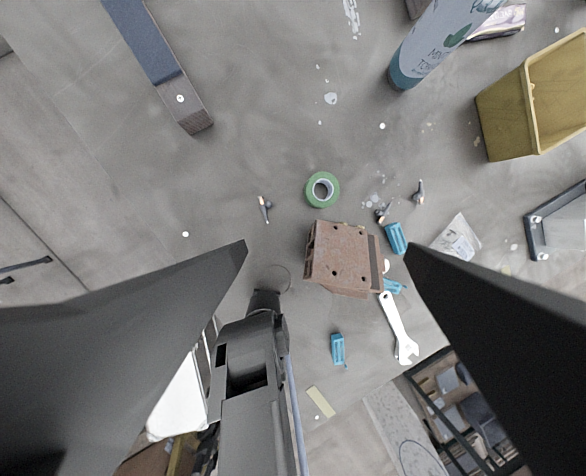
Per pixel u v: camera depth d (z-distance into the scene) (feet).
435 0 0.505
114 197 3.238
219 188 0.721
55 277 3.318
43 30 0.560
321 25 0.676
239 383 0.396
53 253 3.260
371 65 0.728
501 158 0.837
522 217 0.989
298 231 0.804
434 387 4.533
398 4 0.704
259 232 0.778
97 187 3.171
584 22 0.840
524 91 0.670
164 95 0.556
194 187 0.706
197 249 0.750
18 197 3.021
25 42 0.559
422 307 0.992
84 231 3.259
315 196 0.722
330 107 0.732
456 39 0.524
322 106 0.727
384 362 1.019
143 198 0.685
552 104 0.793
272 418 0.334
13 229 3.089
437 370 4.442
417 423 3.414
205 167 0.700
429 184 0.864
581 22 0.838
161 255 3.537
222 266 0.212
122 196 3.255
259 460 0.298
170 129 0.659
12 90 2.773
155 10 0.594
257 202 0.754
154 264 3.547
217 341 0.439
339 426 5.088
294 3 0.650
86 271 3.380
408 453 3.089
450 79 0.789
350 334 0.948
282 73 0.684
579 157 0.977
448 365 4.471
